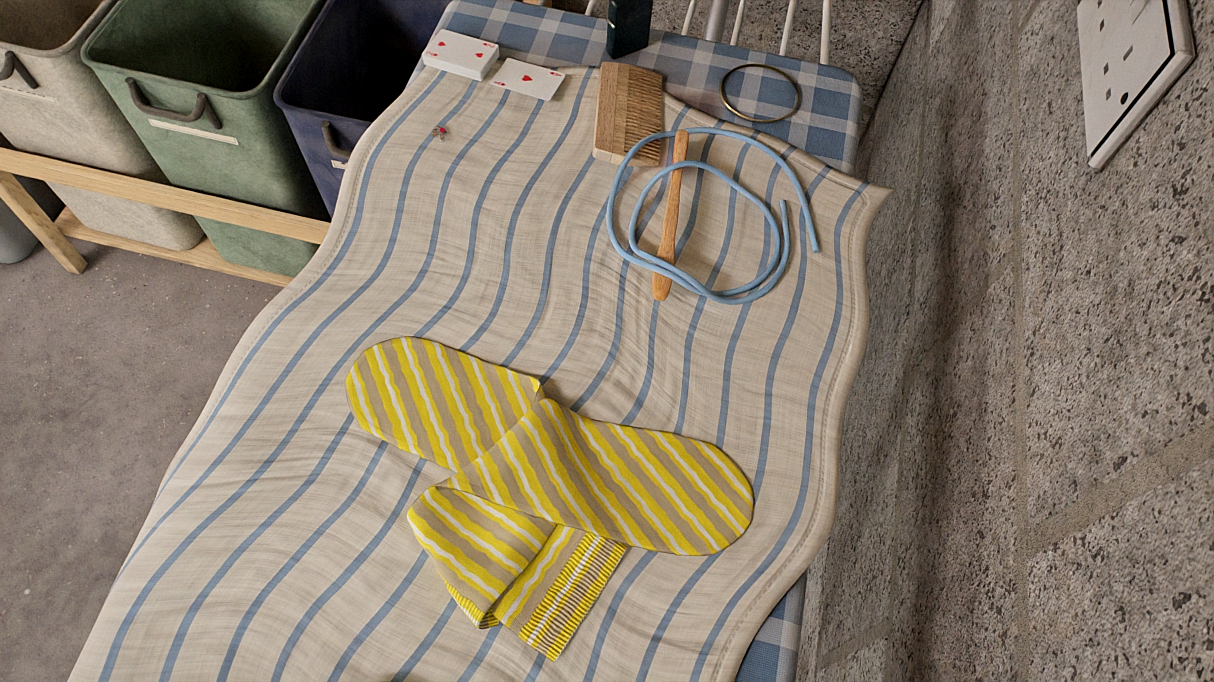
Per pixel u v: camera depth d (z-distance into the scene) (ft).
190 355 4.978
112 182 4.205
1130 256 1.455
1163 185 1.402
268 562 1.613
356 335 1.871
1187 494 1.160
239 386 1.792
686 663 1.558
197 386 4.881
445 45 2.296
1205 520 1.112
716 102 2.298
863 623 2.479
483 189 2.099
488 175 2.122
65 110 3.930
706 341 1.913
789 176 2.162
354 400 1.785
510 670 1.535
